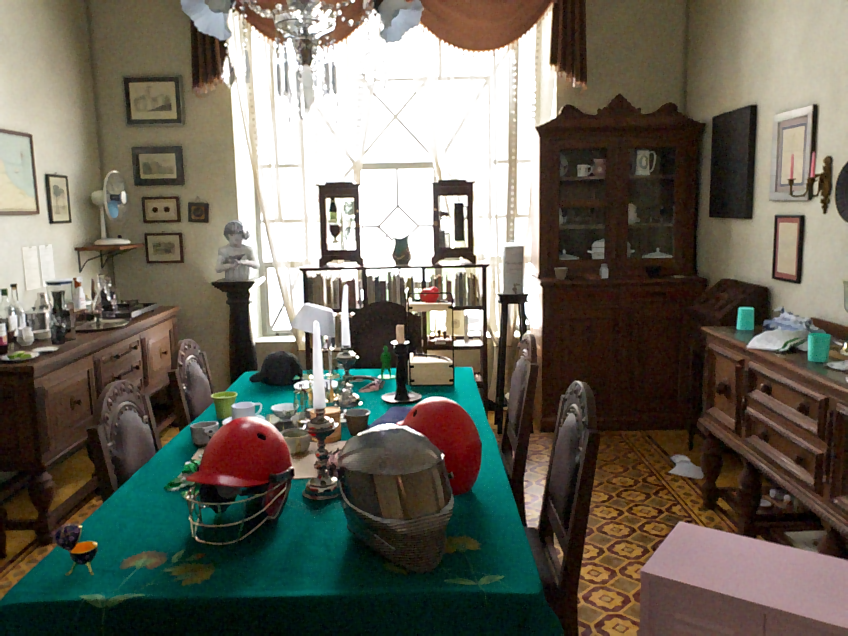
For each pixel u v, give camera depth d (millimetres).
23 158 4064
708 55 4604
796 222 3547
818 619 1634
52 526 3329
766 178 3866
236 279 4785
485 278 4701
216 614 1417
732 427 3177
